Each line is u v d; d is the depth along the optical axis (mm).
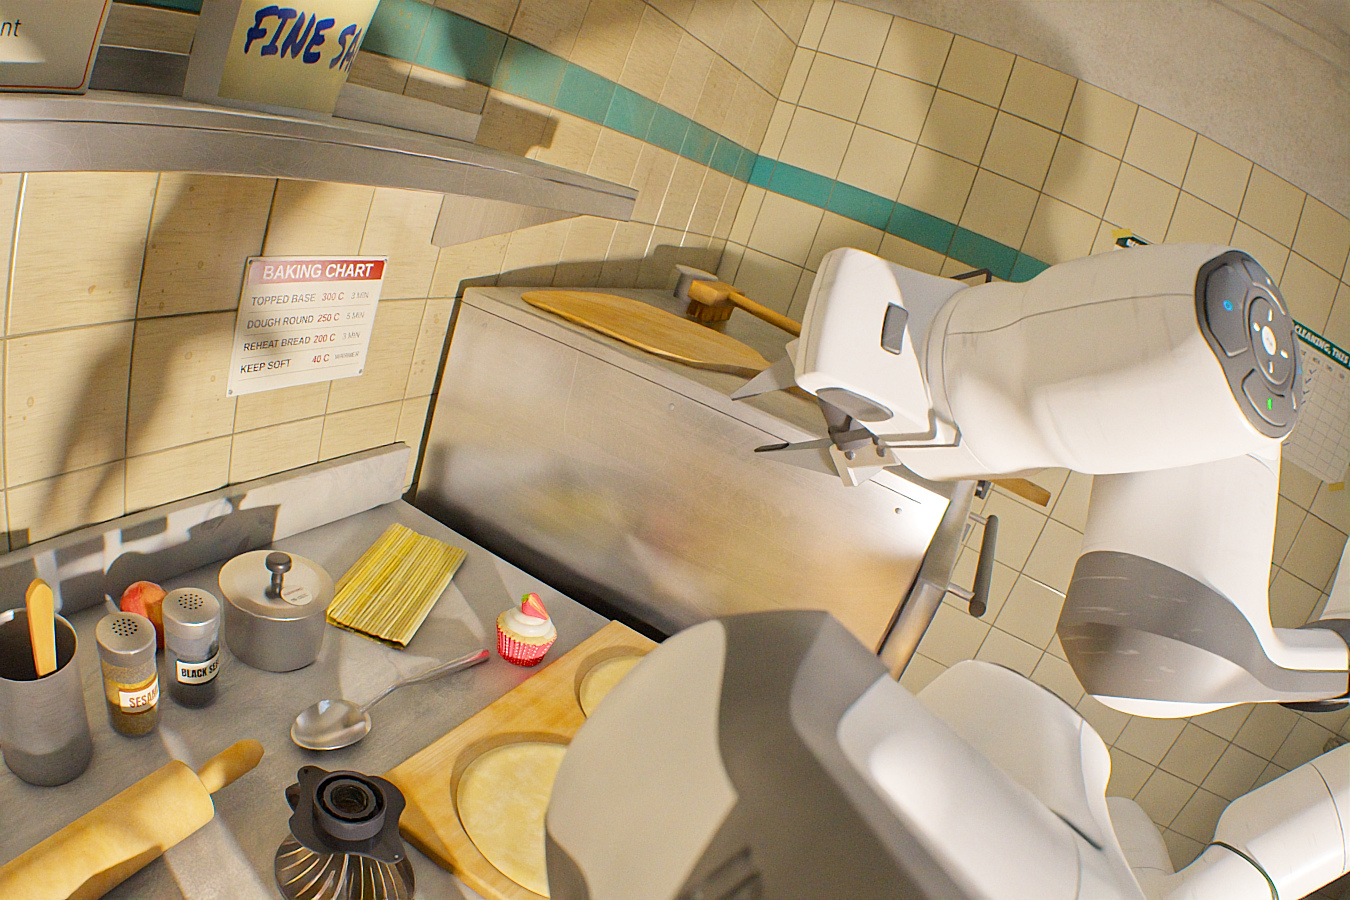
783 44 1606
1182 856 1675
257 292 748
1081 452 272
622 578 1037
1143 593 277
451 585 972
